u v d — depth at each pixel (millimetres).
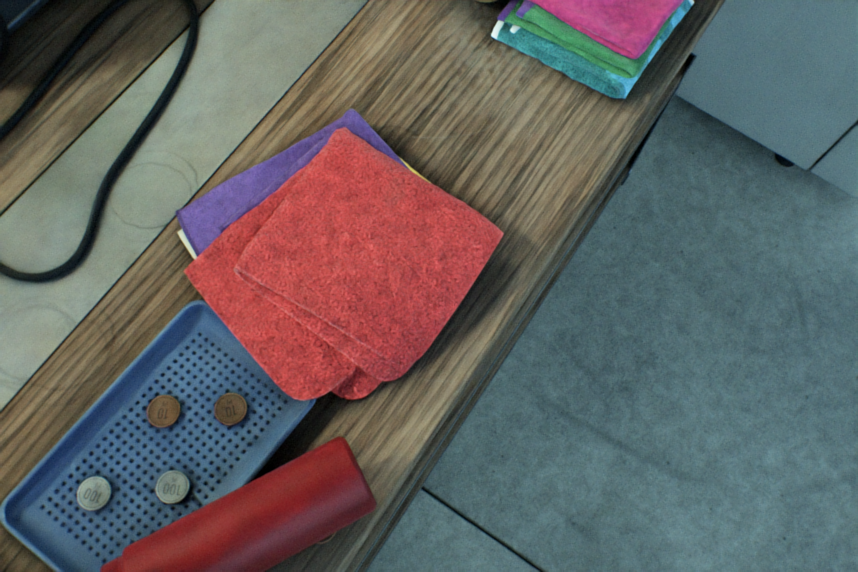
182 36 723
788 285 1669
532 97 727
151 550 508
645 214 1703
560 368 1569
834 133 1559
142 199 664
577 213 689
